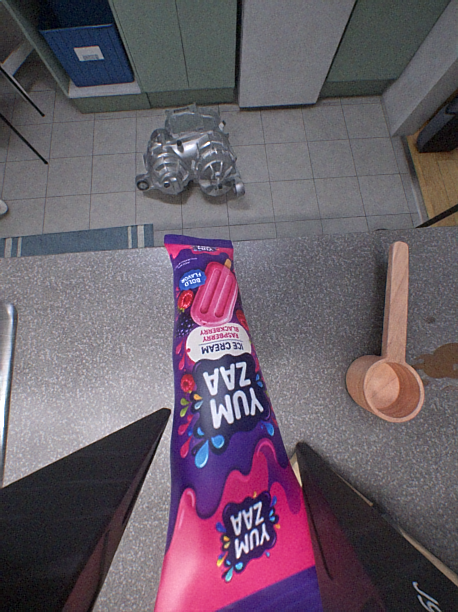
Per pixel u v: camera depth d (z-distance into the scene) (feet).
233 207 3.968
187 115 3.340
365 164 4.145
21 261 0.644
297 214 3.947
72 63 3.542
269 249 0.653
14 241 3.819
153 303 0.622
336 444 0.556
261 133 4.266
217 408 0.236
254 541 0.188
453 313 0.619
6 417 0.561
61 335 0.604
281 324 0.612
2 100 4.404
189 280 0.371
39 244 3.810
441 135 3.792
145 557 0.510
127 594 0.496
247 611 0.174
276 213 3.949
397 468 0.546
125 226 3.888
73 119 4.318
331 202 3.993
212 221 3.916
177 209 3.958
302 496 0.225
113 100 4.148
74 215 3.931
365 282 0.635
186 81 3.825
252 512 0.193
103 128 4.279
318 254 0.650
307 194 4.022
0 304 0.607
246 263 0.644
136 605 0.493
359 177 4.092
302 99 4.153
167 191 3.594
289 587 0.189
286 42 3.289
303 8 2.940
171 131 3.254
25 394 0.576
